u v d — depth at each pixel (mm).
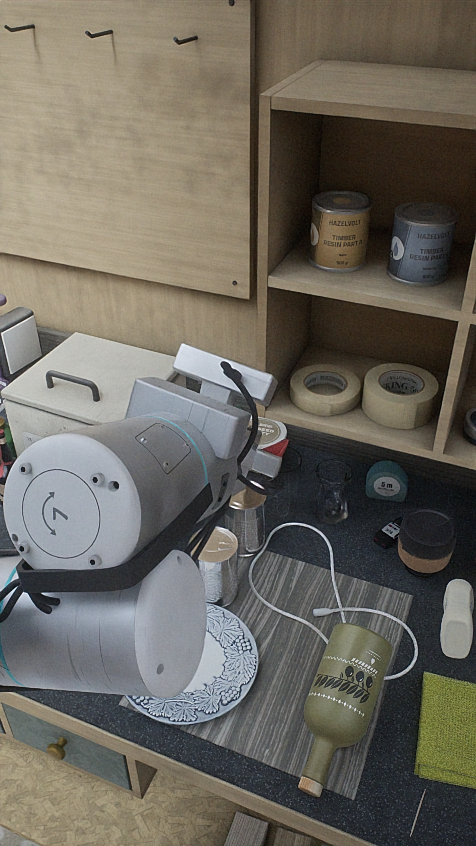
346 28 1041
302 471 1427
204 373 632
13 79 1274
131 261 1396
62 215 1399
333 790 928
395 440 1126
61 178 1352
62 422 1285
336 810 910
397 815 905
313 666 1073
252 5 1058
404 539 1161
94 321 1555
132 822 1591
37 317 1616
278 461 700
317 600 1171
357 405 1201
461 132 1048
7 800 1630
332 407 1168
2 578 515
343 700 933
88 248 1420
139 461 464
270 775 946
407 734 990
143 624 462
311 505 1350
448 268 1063
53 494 450
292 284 1037
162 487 476
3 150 1368
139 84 1187
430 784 936
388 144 1097
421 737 972
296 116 1002
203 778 955
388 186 1133
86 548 447
